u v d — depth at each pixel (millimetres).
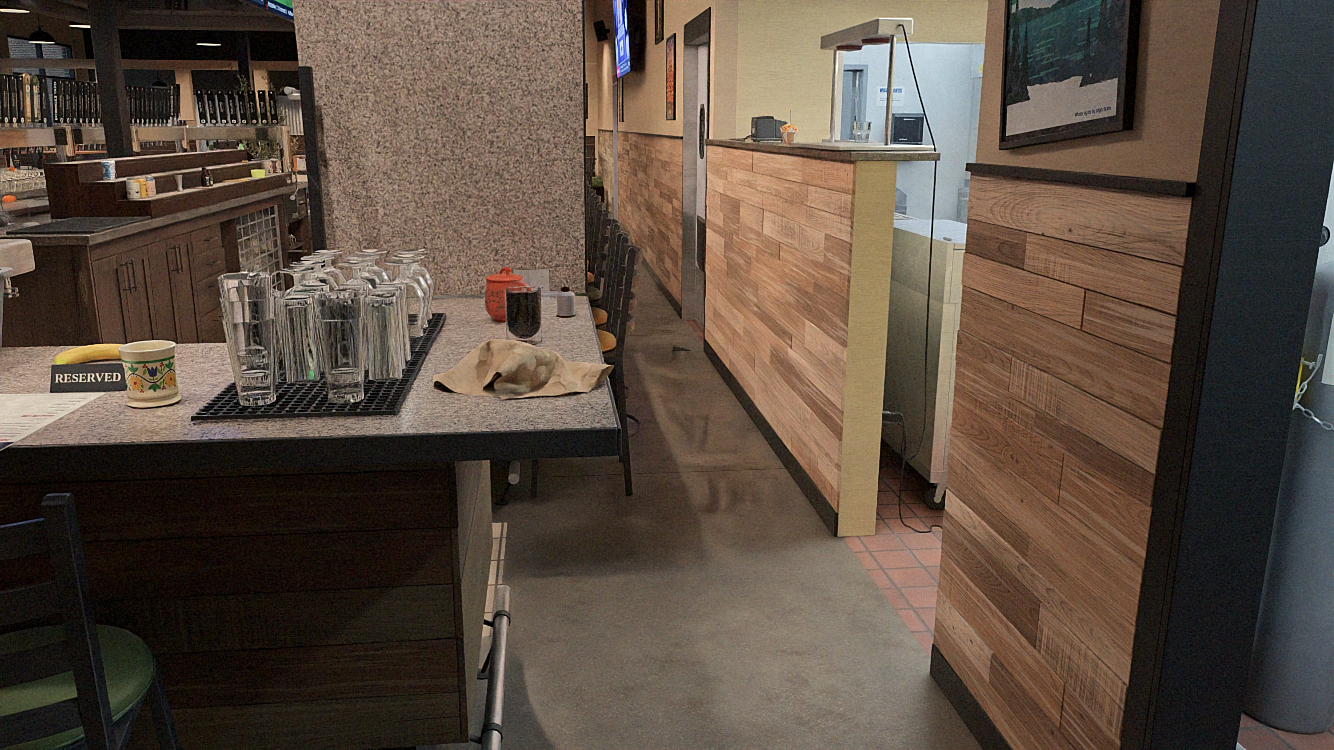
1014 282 2321
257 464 1574
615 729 2633
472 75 2629
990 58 2446
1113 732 1954
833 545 3791
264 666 1980
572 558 3668
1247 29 1536
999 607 2446
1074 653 2094
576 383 1840
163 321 5704
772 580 3498
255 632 1962
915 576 3532
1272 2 1518
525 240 2804
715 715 2697
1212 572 1758
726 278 6066
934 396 3954
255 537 1914
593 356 2128
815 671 2916
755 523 3997
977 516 2569
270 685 1991
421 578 1974
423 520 1944
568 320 2517
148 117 7978
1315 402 2450
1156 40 1783
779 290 4684
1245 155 1574
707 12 6519
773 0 6331
